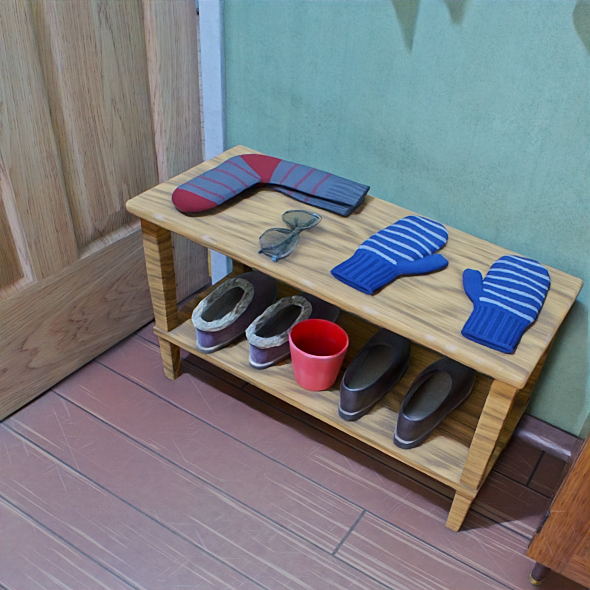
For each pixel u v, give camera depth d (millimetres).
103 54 1035
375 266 979
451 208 1142
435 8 956
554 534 940
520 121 994
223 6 1124
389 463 1260
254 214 1070
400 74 1043
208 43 1169
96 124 1088
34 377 1223
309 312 1224
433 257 1017
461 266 1039
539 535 957
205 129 1296
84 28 984
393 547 1128
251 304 1245
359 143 1156
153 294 1193
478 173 1079
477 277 994
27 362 1191
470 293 969
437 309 949
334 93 1121
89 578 1012
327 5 1034
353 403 1114
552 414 1299
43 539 1048
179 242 1412
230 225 1037
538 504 1236
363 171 1186
